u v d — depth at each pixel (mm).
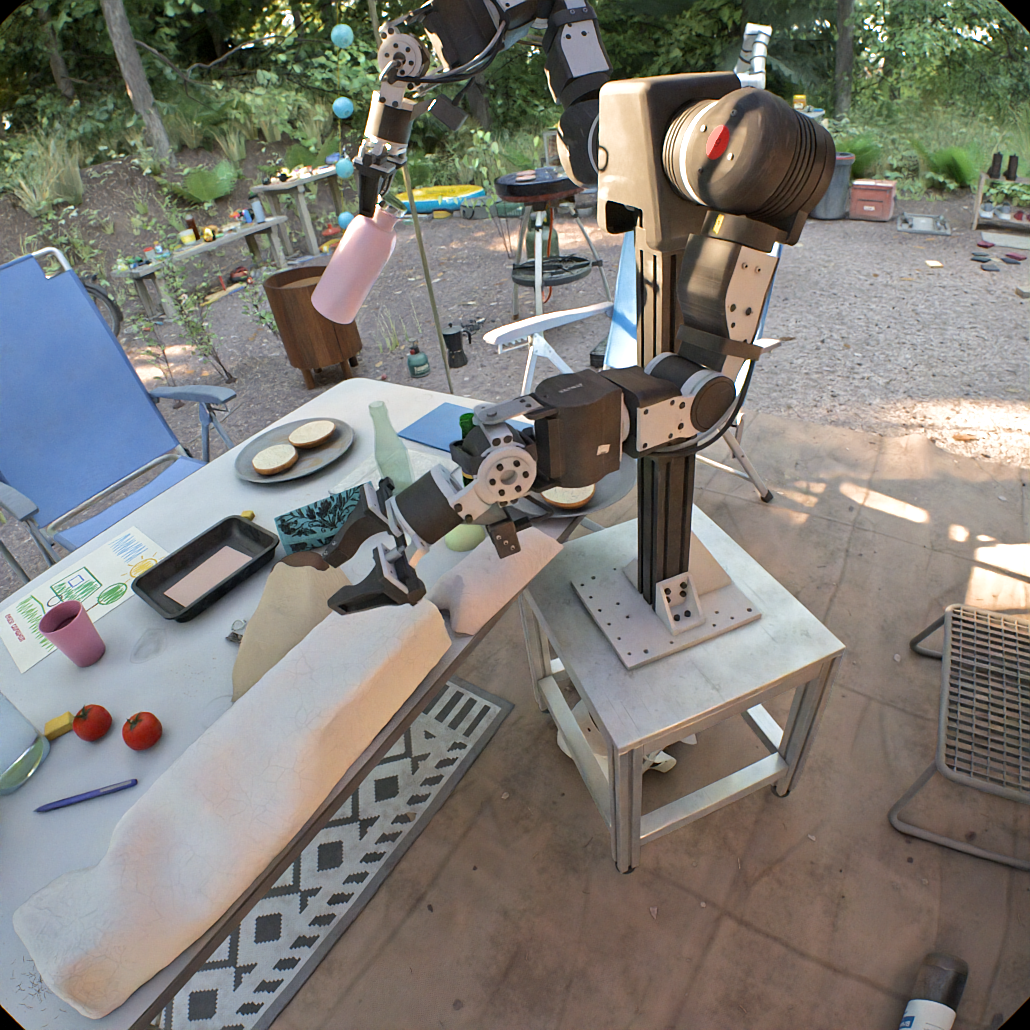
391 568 501
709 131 500
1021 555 1654
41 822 644
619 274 1891
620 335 1959
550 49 732
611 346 1987
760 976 976
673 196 592
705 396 566
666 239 609
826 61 6687
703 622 984
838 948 988
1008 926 938
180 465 1906
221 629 874
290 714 616
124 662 843
